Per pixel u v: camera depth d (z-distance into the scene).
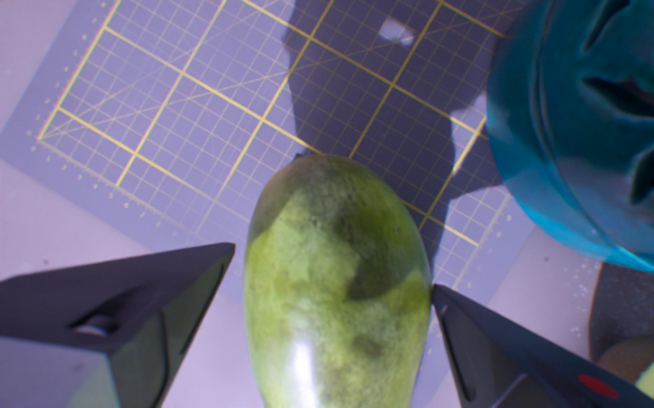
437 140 0.143
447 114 0.143
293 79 0.146
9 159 0.149
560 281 0.144
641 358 0.112
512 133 0.120
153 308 0.056
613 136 0.080
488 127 0.136
